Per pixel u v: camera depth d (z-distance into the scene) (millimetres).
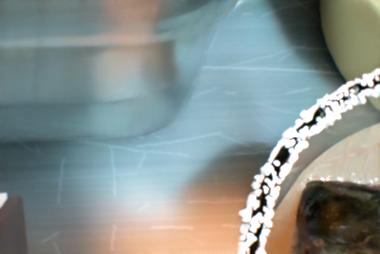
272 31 282
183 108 259
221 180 243
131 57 272
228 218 235
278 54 275
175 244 229
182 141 251
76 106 258
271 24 284
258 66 272
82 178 242
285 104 262
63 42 275
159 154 248
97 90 262
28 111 256
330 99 133
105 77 266
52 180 241
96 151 248
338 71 272
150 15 284
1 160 244
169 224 233
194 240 230
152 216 235
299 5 290
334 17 260
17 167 243
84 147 248
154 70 269
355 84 135
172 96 262
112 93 262
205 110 259
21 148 247
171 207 237
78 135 251
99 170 244
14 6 285
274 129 256
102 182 241
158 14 285
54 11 284
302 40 280
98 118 256
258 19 285
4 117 254
